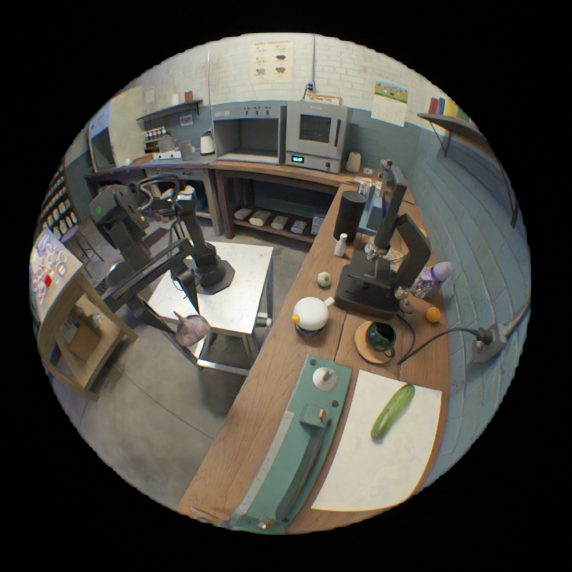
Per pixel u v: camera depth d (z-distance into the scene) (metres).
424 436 0.340
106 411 0.968
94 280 1.816
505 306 0.285
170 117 1.875
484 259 0.419
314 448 0.274
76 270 0.775
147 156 2.182
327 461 0.334
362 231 0.870
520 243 0.224
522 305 0.203
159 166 1.786
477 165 0.430
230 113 1.260
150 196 0.258
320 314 0.499
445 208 0.750
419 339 0.532
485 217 0.420
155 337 1.441
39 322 0.490
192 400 1.156
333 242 0.826
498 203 0.330
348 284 0.613
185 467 0.842
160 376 1.239
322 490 0.284
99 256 1.938
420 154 1.208
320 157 1.350
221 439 0.363
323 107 1.054
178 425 1.030
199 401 1.157
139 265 0.235
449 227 0.694
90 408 0.929
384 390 0.439
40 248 0.989
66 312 0.760
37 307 0.552
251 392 0.442
